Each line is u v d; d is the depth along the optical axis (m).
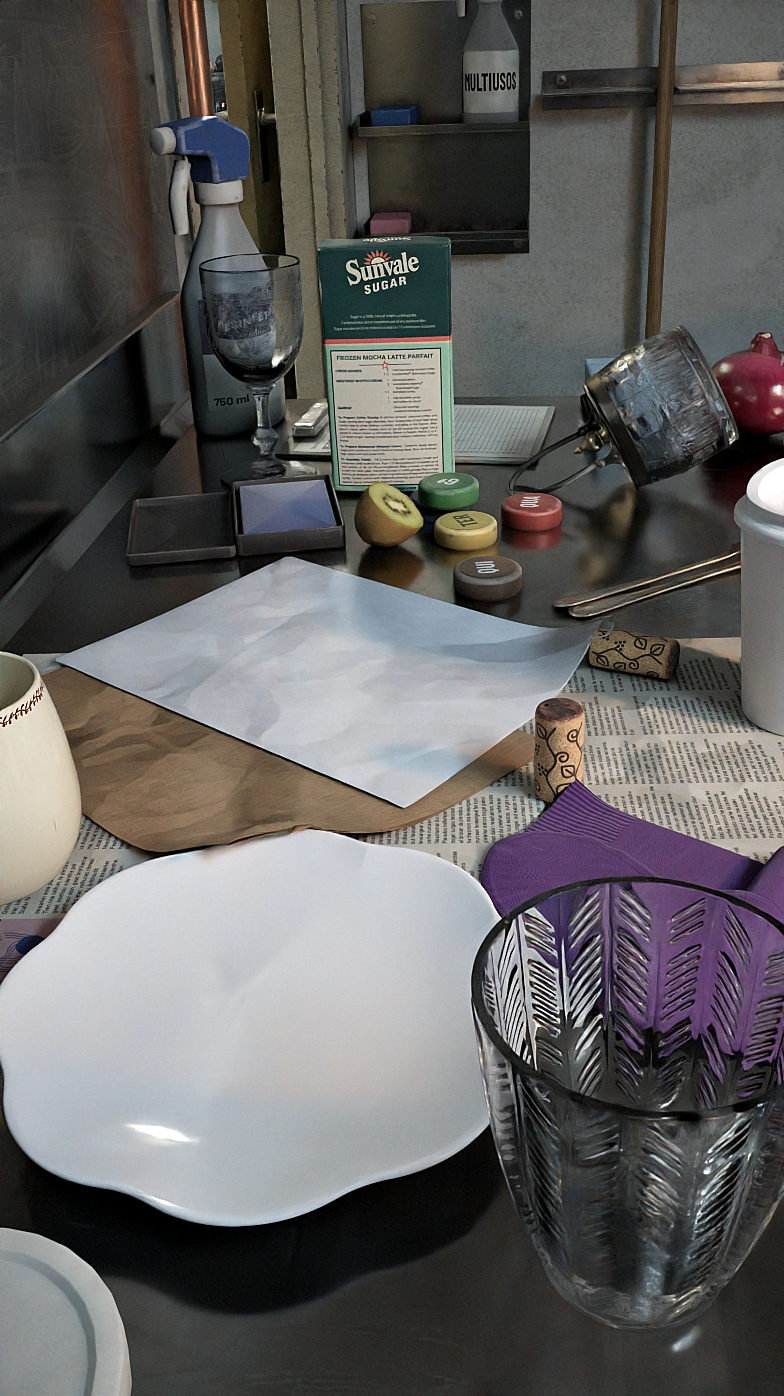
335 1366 0.341
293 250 2.138
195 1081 0.424
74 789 0.529
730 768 0.593
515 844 0.538
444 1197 0.388
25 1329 0.278
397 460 0.930
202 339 1.044
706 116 2.136
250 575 0.816
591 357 2.342
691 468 0.970
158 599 0.793
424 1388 0.335
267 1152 0.393
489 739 0.619
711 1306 0.352
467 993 0.448
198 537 0.875
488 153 2.195
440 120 2.179
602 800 0.573
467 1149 0.403
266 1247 0.375
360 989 0.460
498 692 0.663
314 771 0.603
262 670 0.695
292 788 0.590
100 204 0.973
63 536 0.861
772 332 2.287
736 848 0.537
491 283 2.300
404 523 0.829
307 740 0.626
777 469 0.605
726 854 0.530
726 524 0.865
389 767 0.601
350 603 0.773
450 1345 0.345
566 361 2.350
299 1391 0.335
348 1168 0.378
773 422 0.989
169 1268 0.370
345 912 0.494
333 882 0.505
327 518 0.866
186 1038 0.442
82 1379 0.267
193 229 1.223
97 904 0.489
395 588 0.789
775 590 0.581
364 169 2.232
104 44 0.977
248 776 0.601
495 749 0.614
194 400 1.077
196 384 1.067
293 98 2.028
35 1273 0.290
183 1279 0.366
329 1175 0.377
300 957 0.476
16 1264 0.292
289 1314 0.355
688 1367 0.337
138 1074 0.427
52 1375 0.268
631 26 2.086
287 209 2.108
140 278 1.071
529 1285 0.360
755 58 2.088
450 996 0.449
